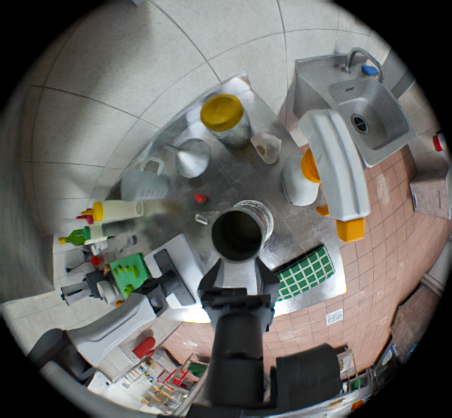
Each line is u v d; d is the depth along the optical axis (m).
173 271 0.376
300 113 0.381
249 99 0.269
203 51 0.139
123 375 0.418
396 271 0.495
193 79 0.205
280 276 0.262
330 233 0.230
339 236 0.066
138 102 0.202
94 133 0.199
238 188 0.305
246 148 0.288
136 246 0.481
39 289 0.100
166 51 0.115
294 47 0.128
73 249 0.745
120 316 0.165
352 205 0.052
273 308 0.149
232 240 0.284
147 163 0.410
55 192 0.234
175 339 1.871
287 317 1.073
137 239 0.472
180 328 1.737
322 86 0.195
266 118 0.261
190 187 0.354
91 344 0.080
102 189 0.412
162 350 2.262
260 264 0.175
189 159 0.303
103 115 0.176
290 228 0.266
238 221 0.304
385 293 0.543
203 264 0.359
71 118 0.121
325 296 0.233
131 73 0.128
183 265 0.370
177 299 0.386
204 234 0.349
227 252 0.221
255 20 0.067
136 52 0.090
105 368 0.352
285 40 0.112
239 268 0.319
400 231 0.506
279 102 0.363
